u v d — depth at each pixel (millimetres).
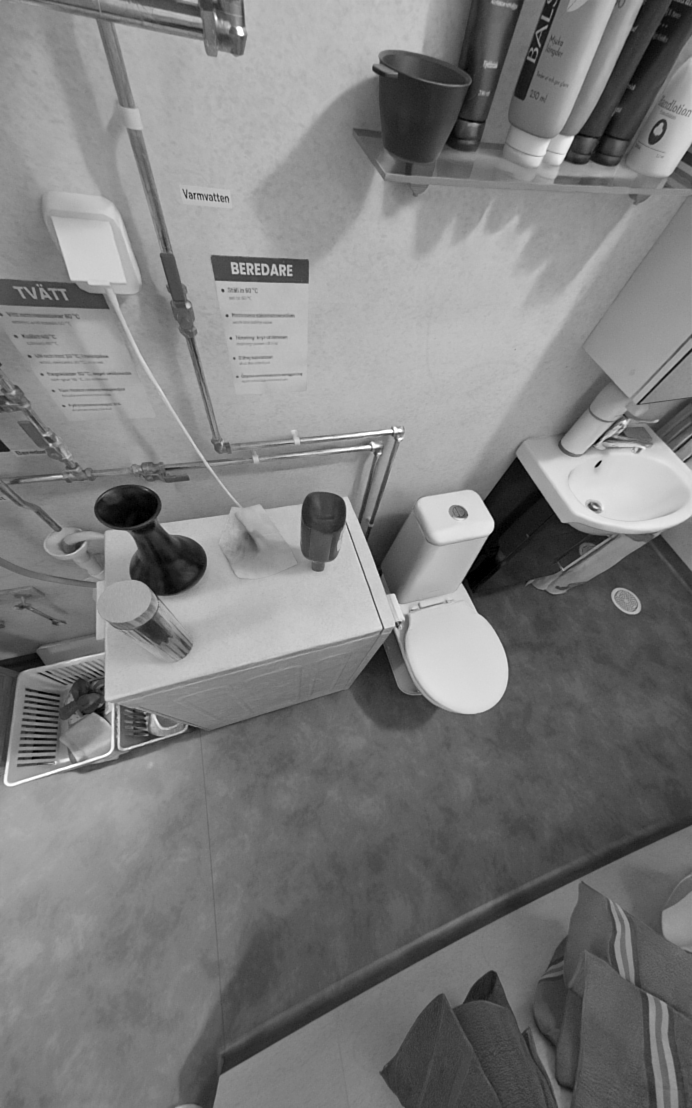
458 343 749
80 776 1295
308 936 1184
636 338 751
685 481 1115
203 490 897
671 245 678
